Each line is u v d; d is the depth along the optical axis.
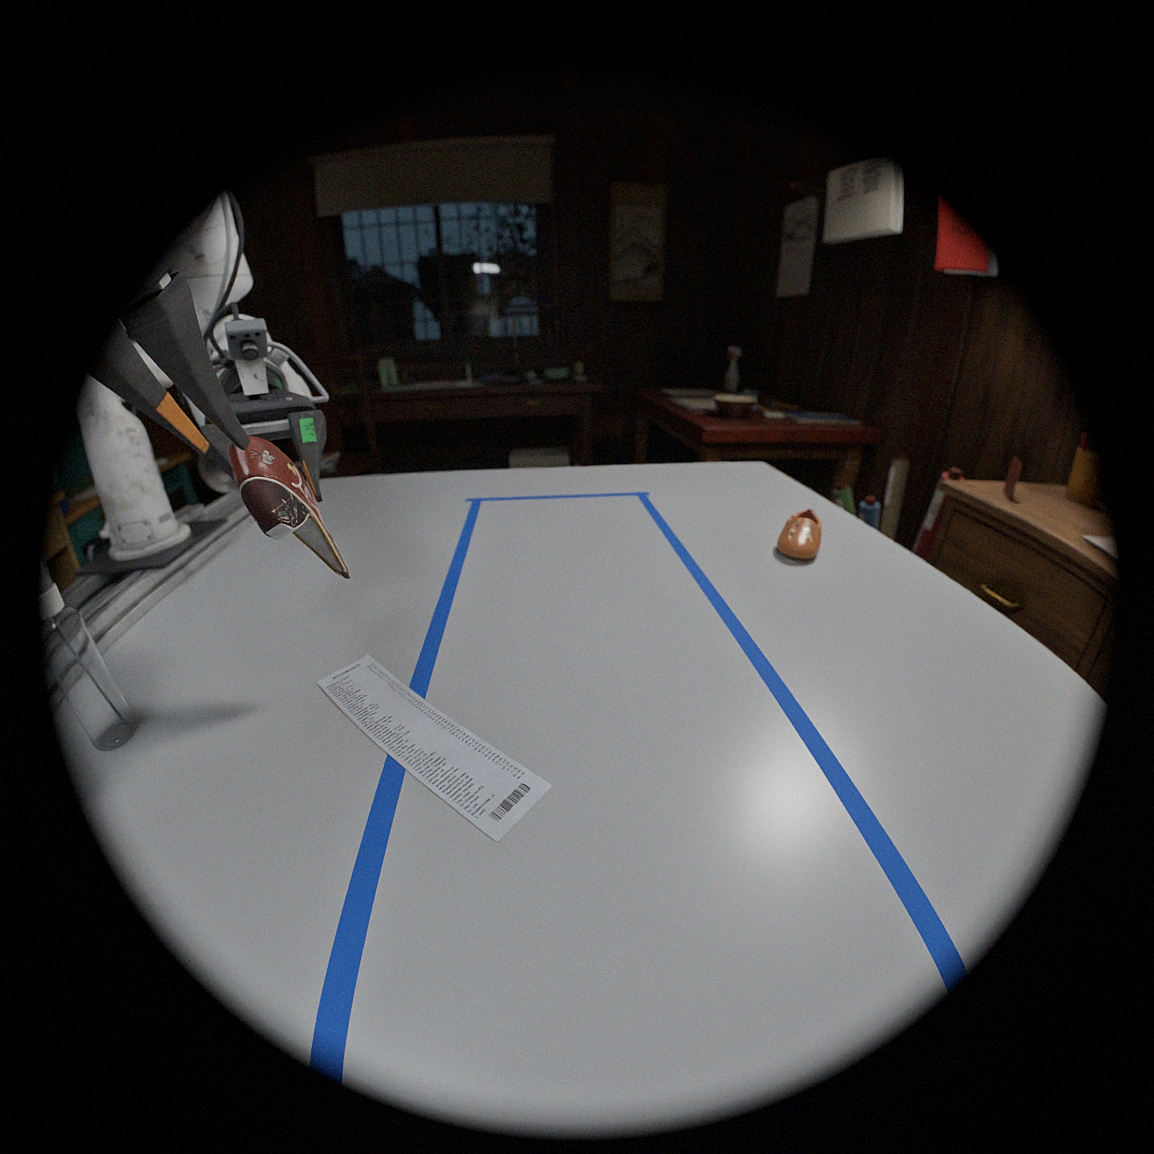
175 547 0.641
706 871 0.289
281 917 0.257
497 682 0.453
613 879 0.287
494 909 0.270
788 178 1.928
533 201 2.618
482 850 0.304
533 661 0.481
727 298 2.775
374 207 2.525
